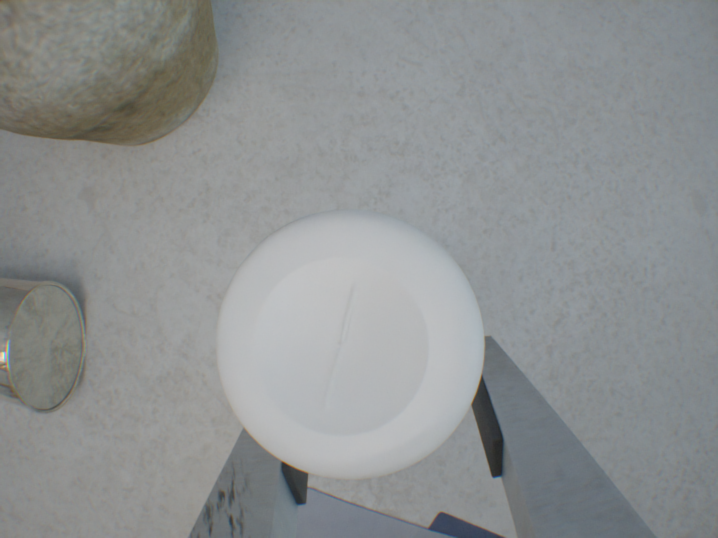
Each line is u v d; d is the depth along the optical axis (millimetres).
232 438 418
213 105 440
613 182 414
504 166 420
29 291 342
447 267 64
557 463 74
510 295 413
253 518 75
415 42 433
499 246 416
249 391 65
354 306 66
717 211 405
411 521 404
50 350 375
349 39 437
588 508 63
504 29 429
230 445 418
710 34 416
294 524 86
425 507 405
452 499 404
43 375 363
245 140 435
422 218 422
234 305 67
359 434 62
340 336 66
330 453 62
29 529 424
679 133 412
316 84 435
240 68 441
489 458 89
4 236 446
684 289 403
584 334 407
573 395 404
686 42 418
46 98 248
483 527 400
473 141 423
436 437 61
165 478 419
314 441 63
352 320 66
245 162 434
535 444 79
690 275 403
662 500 389
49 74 233
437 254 64
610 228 411
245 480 83
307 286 66
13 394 324
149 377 426
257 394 65
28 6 197
